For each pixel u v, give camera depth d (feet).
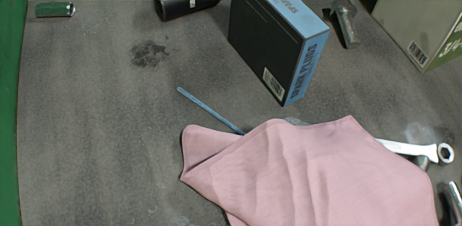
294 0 0.836
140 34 1.140
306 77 0.939
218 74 1.070
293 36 0.802
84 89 1.014
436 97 1.088
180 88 1.018
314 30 0.784
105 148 0.919
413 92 1.090
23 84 1.011
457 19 0.884
